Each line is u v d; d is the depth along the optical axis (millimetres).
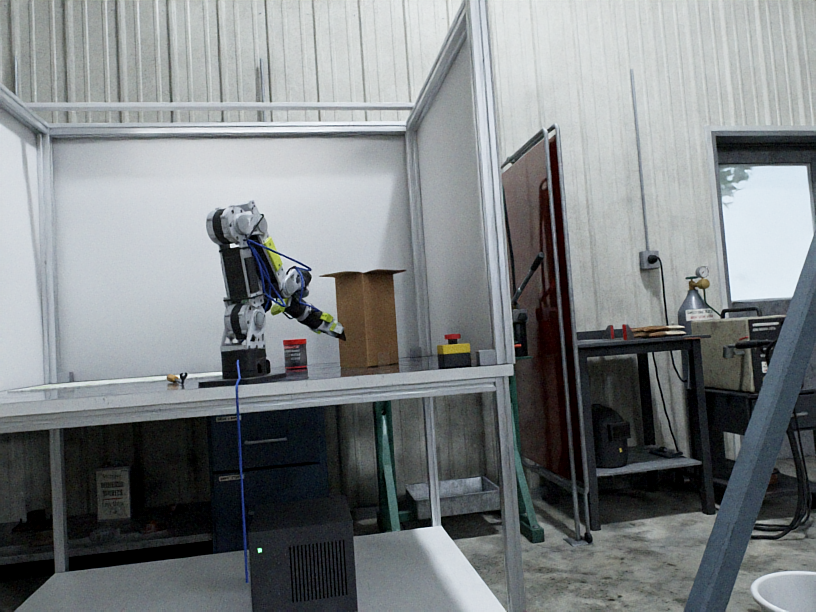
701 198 3750
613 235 3629
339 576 1631
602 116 3666
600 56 3690
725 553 1115
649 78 3740
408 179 2422
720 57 3839
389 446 2874
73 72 3142
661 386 3622
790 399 1160
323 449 2601
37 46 3123
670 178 3721
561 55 3644
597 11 3706
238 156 2321
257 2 3340
